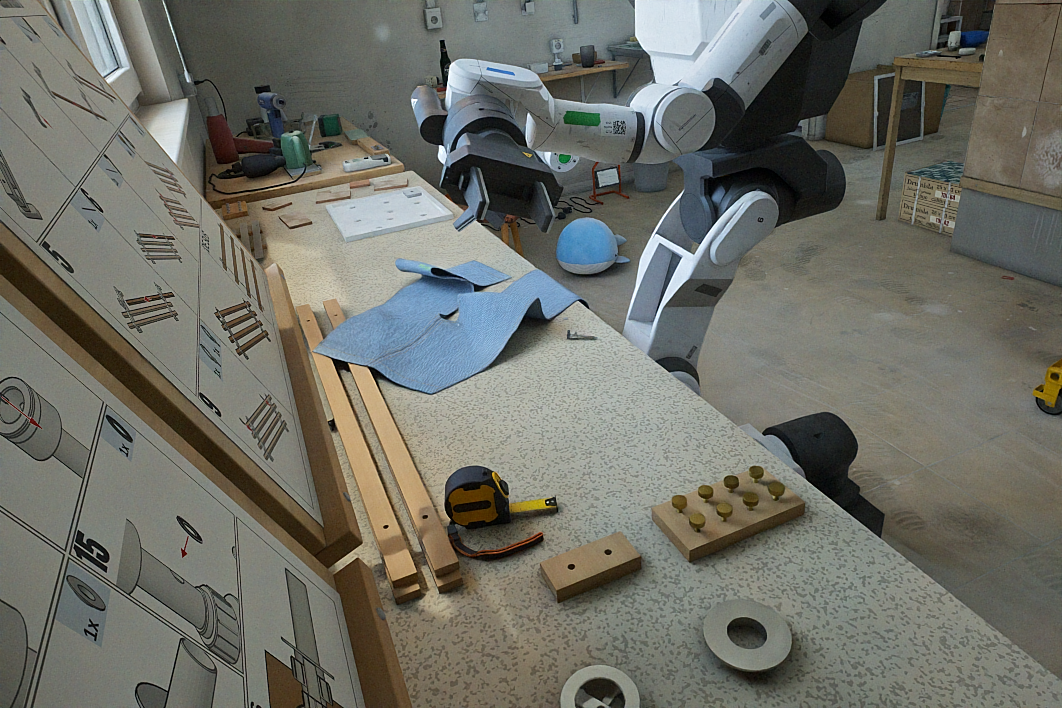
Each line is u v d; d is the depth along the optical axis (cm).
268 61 358.3
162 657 18.1
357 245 164.4
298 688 23.4
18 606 14.9
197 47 344.1
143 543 20.6
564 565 67.8
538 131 85.7
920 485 186.8
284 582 27.7
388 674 27.8
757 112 107.1
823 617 61.6
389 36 375.5
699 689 56.8
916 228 345.5
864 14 87.4
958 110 551.0
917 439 203.7
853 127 485.1
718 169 113.5
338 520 36.4
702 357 257.1
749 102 90.0
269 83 362.5
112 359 27.7
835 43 107.3
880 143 482.6
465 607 66.7
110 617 17.3
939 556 165.3
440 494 81.7
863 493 186.5
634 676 58.5
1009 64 270.5
